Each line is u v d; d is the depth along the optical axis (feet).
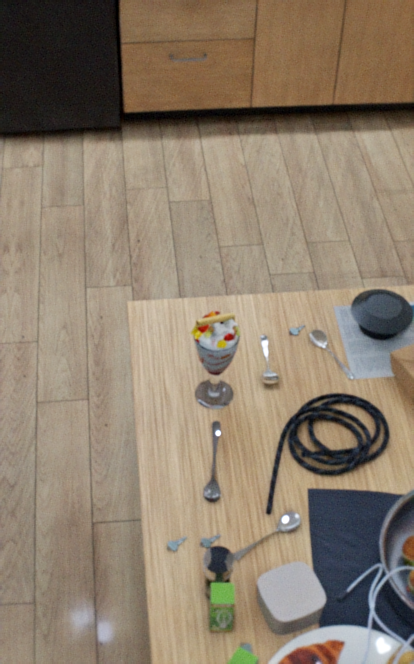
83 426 9.255
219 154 12.278
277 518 5.743
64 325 10.171
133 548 8.340
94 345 9.982
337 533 5.671
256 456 6.058
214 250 11.018
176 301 6.994
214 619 5.106
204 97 12.274
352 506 5.804
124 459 8.997
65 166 12.063
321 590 5.209
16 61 11.563
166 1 11.230
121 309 10.347
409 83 12.395
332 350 6.688
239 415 6.282
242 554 5.562
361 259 10.955
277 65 12.024
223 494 5.858
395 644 5.022
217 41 11.693
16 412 9.357
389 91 12.461
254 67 12.015
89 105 12.138
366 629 5.077
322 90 12.360
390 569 5.477
